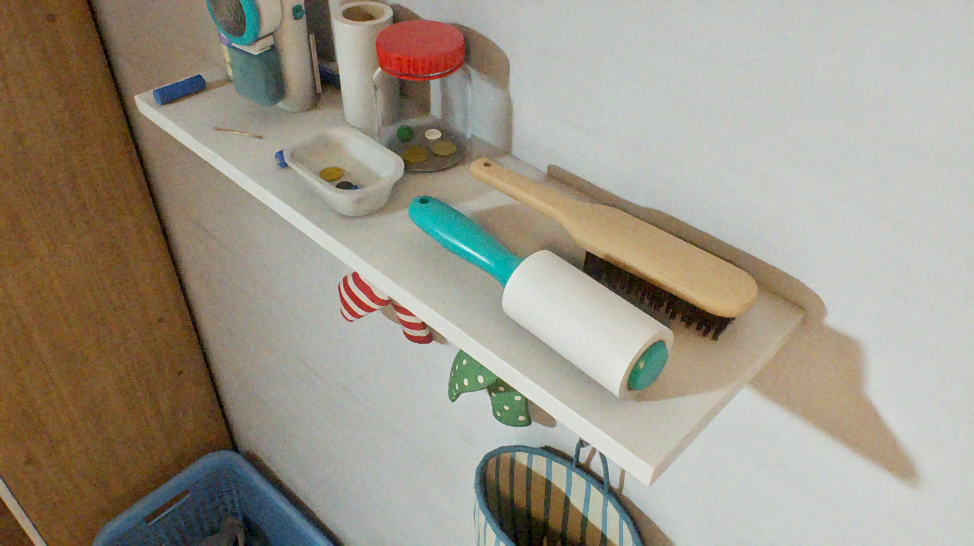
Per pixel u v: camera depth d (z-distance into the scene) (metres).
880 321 0.510
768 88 0.489
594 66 0.580
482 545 0.876
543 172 0.673
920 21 0.409
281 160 0.665
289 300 1.257
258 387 1.623
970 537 0.540
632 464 0.456
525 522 0.980
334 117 0.738
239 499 1.920
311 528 1.707
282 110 0.746
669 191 0.585
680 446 0.462
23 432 1.525
